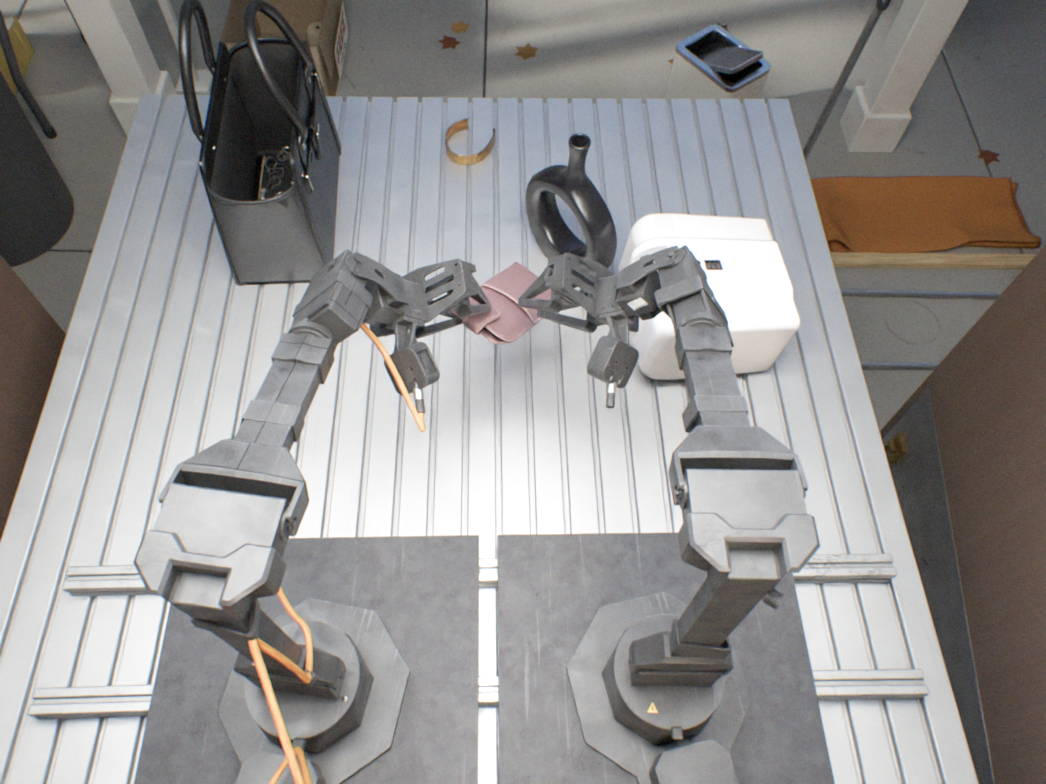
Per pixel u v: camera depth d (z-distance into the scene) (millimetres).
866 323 2217
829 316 1312
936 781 972
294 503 621
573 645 1003
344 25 2608
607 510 1133
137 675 1006
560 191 1202
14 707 985
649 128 1525
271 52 1309
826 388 1244
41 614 1041
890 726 1006
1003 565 1444
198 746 935
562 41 2781
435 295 898
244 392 1225
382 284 840
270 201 1126
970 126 2631
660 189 1443
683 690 902
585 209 1193
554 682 980
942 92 2699
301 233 1205
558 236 1322
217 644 992
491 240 1373
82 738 970
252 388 1215
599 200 1202
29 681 1002
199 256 1338
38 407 1518
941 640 1625
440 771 928
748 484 636
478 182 1439
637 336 1196
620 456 1175
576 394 1226
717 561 598
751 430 680
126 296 1293
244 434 671
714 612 686
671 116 1556
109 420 1182
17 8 2777
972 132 2607
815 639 1051
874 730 998
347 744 932
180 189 1410
